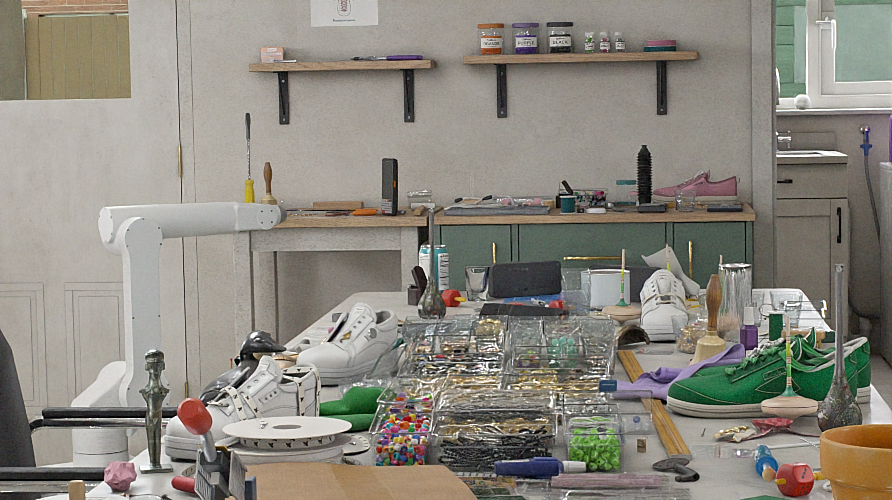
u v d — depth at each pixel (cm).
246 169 639.2
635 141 626.6
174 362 646.7
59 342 649.8
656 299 372.6
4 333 651.1
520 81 628.5
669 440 263.2
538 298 441.4
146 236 544.3
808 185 841.4
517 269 444.2
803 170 841.1
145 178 642.6
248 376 277.3
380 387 292.8
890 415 283.4
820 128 896.7
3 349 340.5
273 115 637.0
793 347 285.2
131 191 643.4
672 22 622.5
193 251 643.1
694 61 622.8
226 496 192.9
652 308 371.4
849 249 893.6
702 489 235.0
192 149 640.4
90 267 646.8
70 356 649.5
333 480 234.8
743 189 624.6
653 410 287.4
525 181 631.0
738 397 282.9
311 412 269.7
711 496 231.0
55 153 644.8
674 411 286.6
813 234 843.6
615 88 625.9
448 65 630.3
